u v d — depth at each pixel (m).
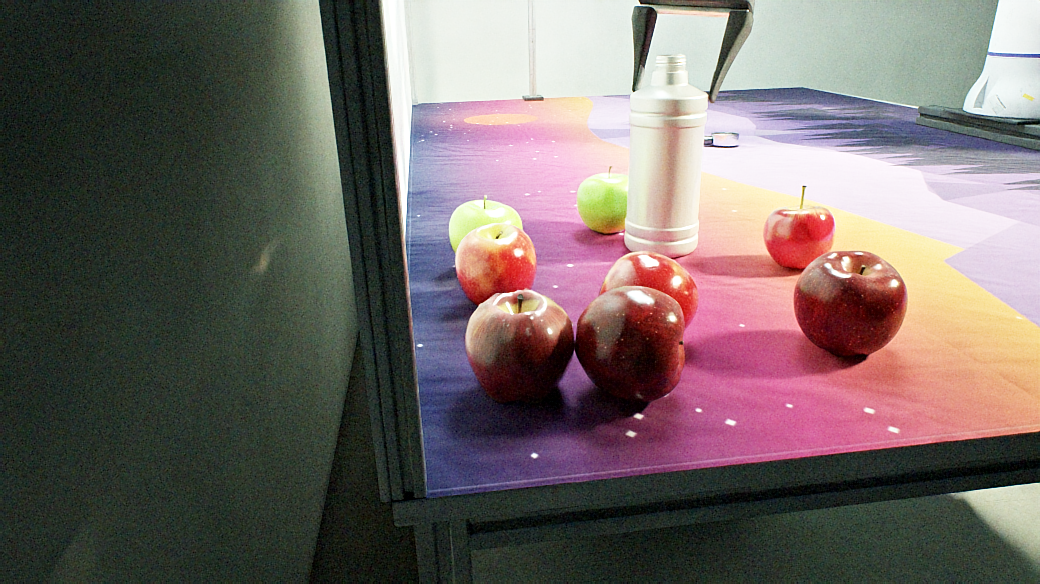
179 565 0.794
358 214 0.321
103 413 0.645
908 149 1.265
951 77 2.679
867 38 2.579
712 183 1.058
